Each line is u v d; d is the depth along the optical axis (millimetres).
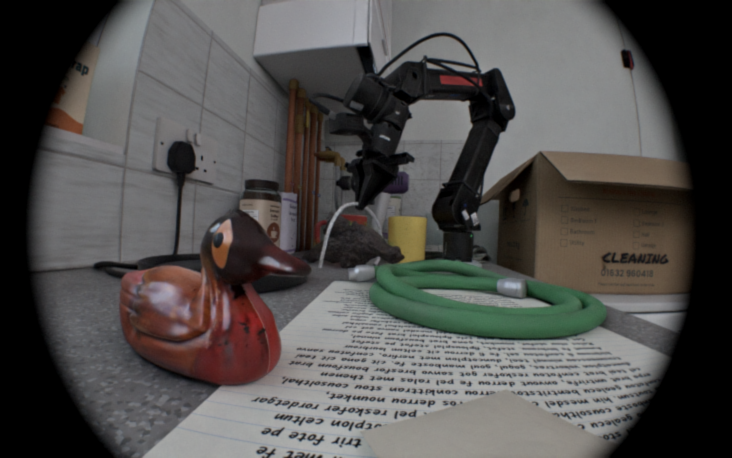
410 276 309
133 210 400
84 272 298
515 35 1119
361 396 100
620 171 535
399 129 509
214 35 538
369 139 491
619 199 609
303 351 138
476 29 1150
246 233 105
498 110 605
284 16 670
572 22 1070
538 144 1102
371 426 83
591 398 94
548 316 161
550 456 60
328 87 845
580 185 627
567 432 69
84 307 173
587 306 201
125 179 384
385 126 491
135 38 387
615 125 1041
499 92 598
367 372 119
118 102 389
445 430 73
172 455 63
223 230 106
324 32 649
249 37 668
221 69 572
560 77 1084
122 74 389
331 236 489
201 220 549
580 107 1069
